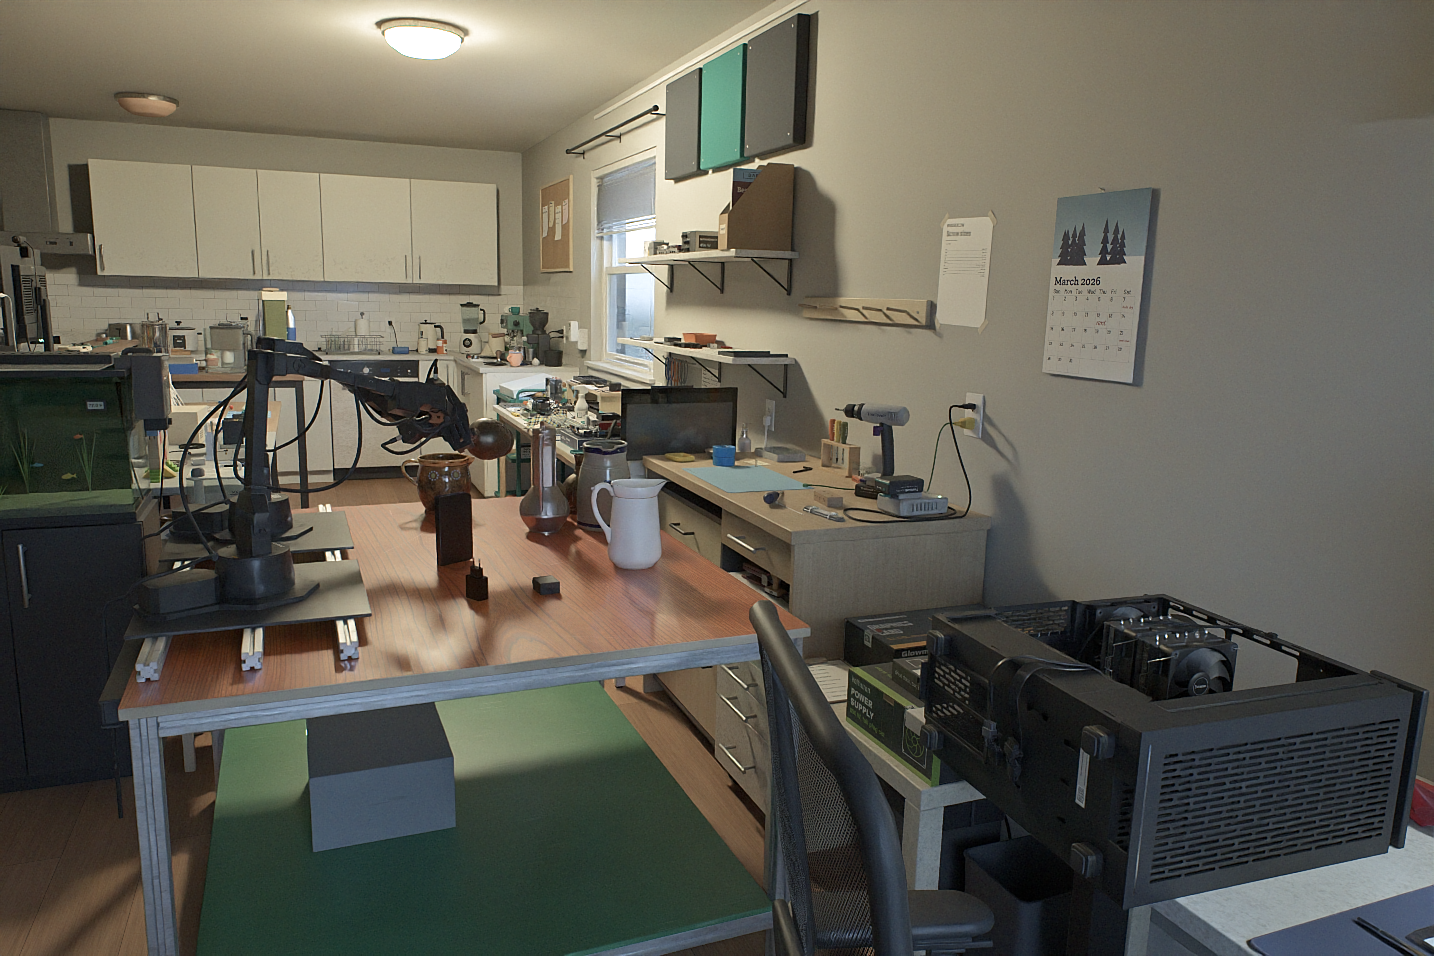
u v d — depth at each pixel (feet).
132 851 8.156
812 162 11.164
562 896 6.427
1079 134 7.342
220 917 6.129
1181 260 6.542
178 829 8.500
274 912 6.191
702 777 9.644
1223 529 6.333
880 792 2.309
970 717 4.633
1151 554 6.888
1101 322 7.186
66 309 22.522
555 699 9.515
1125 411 7.049
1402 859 4.126
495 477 20.829
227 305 23.710
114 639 8.985
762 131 11.937
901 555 8.193
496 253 24.748
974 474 8.688
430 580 6.854
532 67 15.701
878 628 7.393
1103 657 5.051
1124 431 7.066
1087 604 5.181
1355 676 4.246
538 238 24.199
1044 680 4.123
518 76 16.392
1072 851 3.867
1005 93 8.085
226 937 5.943
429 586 6.716
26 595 8.545
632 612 6.278
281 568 5.987
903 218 9.532
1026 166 7.891
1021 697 4.274
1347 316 5.518
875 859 2.260
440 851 6.905
